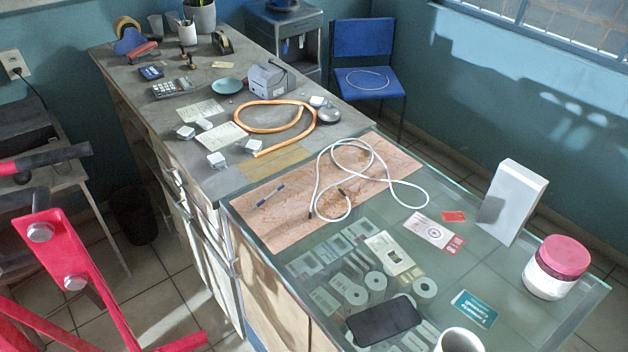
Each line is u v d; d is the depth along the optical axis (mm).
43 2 1630
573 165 2106
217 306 1922
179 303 1931
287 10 2068
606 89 1840
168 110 1456
